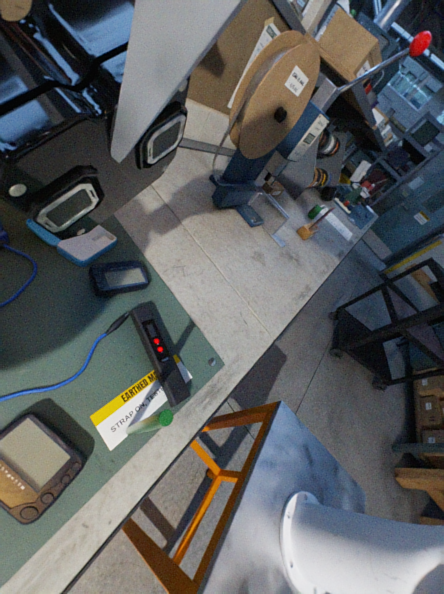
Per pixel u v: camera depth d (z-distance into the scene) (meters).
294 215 1.010
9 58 0.076
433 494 1.550
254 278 0.568
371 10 5.159
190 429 0.297
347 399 1.874
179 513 0.912
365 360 2.009
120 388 0.277
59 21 0.082
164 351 0.313
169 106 0.118
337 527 0.324
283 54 0.374
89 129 0.090
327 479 0.473
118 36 0.089
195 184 0.674
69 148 0.089
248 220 0.707
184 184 0.639
